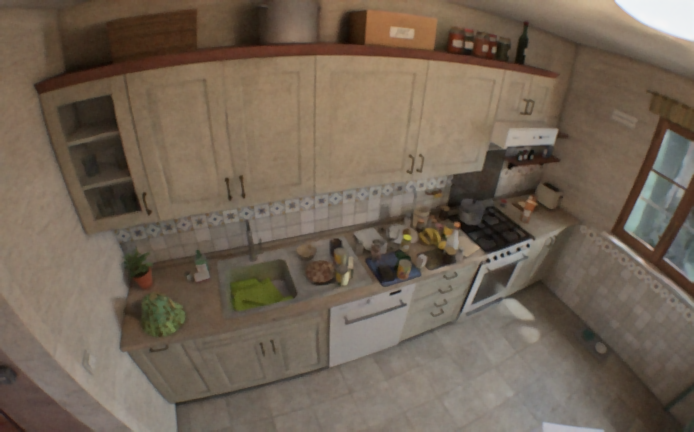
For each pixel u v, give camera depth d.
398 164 1.730
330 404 2.008
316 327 1.838
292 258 2.000
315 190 1.609
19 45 0.654
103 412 0.969
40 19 0.758
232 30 1.307
